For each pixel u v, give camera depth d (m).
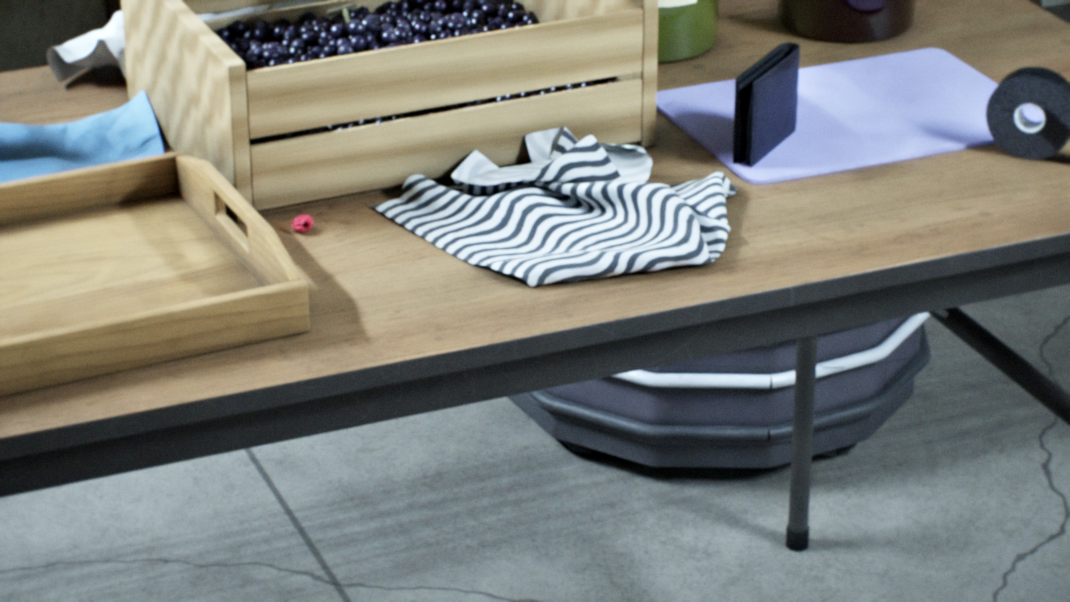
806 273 2.248
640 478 3.409
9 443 1.995
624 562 3.225
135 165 2.353
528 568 3.213
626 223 2.306
